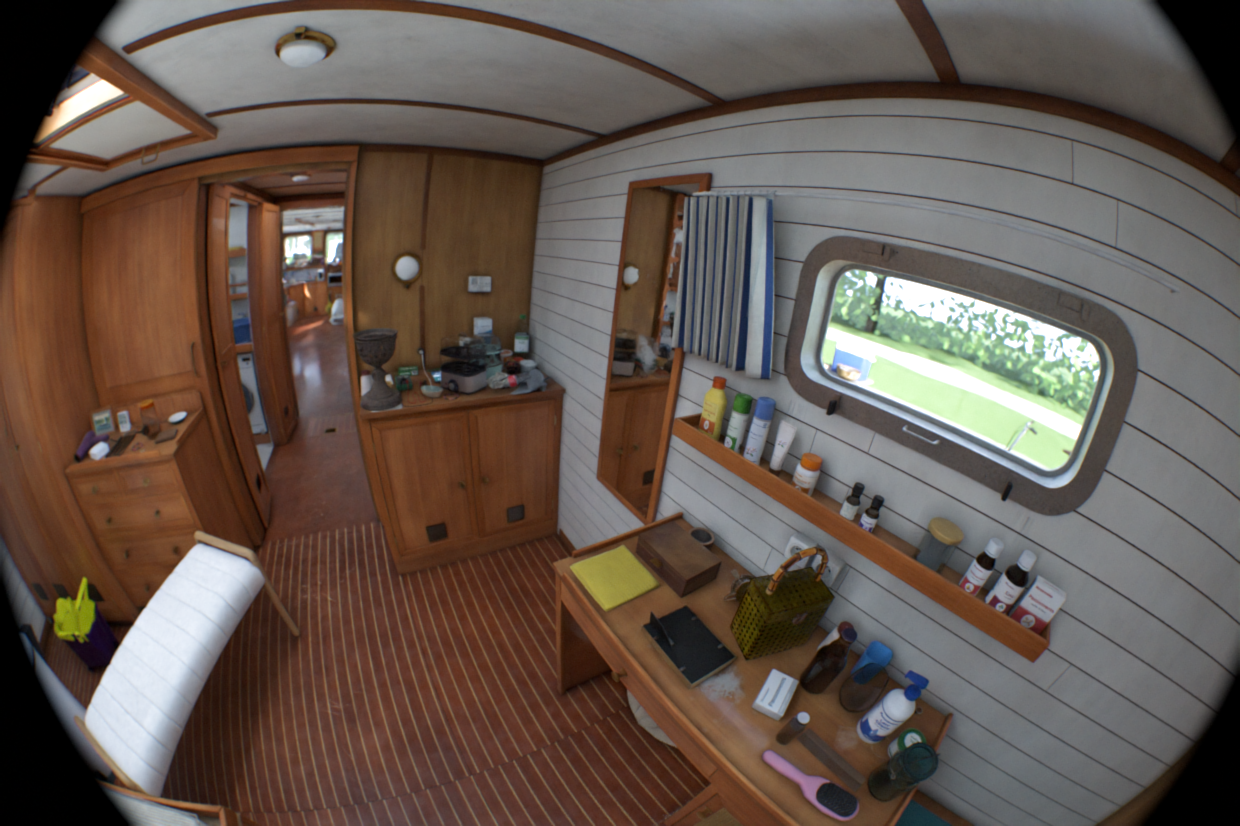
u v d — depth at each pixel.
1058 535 0.391
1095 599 0.303
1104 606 0.282
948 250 0.525
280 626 1.087
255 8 0.185
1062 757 0.231
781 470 0.892
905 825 0.405
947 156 0.474
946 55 0.334
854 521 0.711
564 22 0.516
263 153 0.905
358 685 1.015
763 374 0.850
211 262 1.013
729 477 1.047
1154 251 0.190
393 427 1.385
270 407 2.202
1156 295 0.206
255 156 0.886
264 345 2.047
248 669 0.821
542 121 1.136
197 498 0.904
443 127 1.159
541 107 1.010
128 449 0.642
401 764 0.792
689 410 1.146
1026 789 0.267
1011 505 0.474
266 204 1.724
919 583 0.537
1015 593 0.406
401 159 1.353
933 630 0.588
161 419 0.895
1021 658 0.410
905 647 0.638
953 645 0.545
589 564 0.964
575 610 0.918
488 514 1.818
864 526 0.665
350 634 1.213
